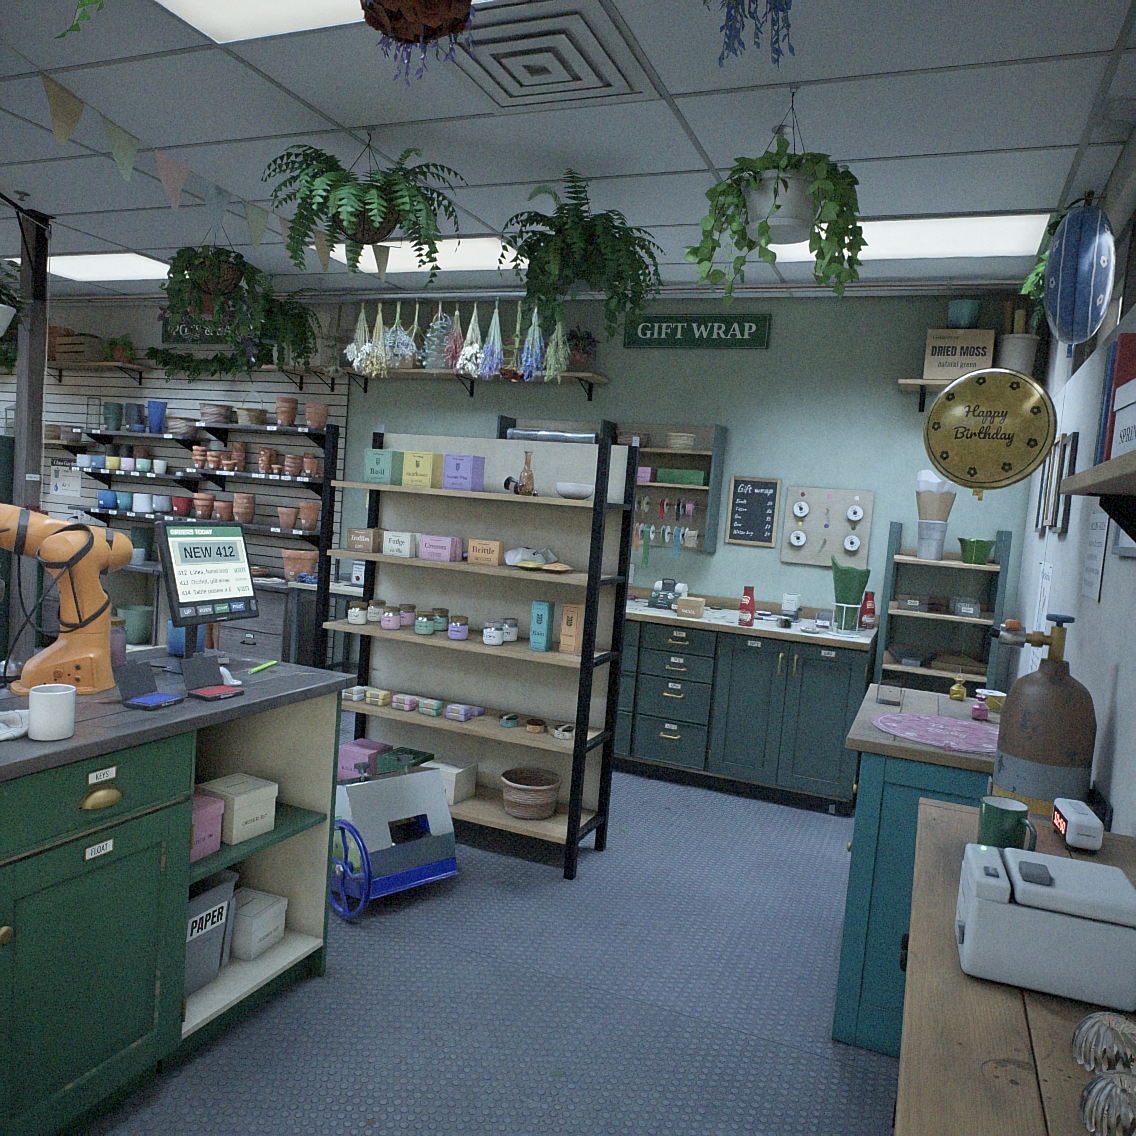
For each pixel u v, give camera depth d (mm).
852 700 4400
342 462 6352
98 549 2135
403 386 6155
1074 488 1474
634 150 3200
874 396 4981
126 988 1953
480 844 3749
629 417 5537
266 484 6632
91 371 7264
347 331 6000
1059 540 3338
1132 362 1436
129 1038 1980
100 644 2174
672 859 3753
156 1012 2045
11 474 4729
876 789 2464
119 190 4147
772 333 5182
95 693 2145
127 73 2900
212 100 3059
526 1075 2274
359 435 6311
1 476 4680
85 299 6752
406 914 3082
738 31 1332
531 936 2998
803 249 4184
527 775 3838
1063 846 1675
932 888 1431
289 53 2676
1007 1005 1092
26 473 4710
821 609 5130
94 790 1819
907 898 2448
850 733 2530
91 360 6914
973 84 2533
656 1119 2149
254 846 2344
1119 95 2528
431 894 3249
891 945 2469
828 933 3192
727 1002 2689
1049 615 2097
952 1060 970
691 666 4707
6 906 1668
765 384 5209
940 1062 964
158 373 6986
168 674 2405
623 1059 2372
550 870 3543
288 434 6535
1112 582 2264
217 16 2474
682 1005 2653
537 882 3423
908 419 4918
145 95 3062
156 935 2025
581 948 2944
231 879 2366
